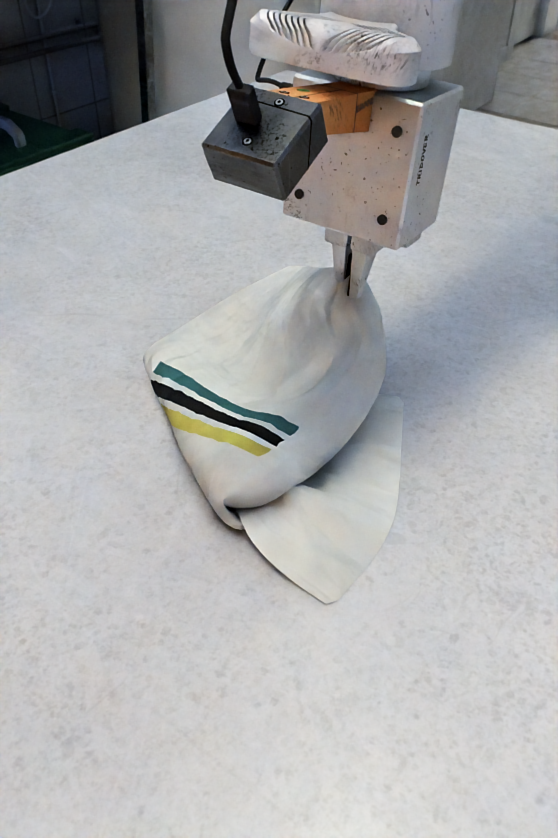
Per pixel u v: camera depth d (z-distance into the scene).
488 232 0.773
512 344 0.616
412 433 0.531
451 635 0.404
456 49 2.669
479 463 0.507
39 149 1.710
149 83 1.710
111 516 0.470
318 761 0.351
